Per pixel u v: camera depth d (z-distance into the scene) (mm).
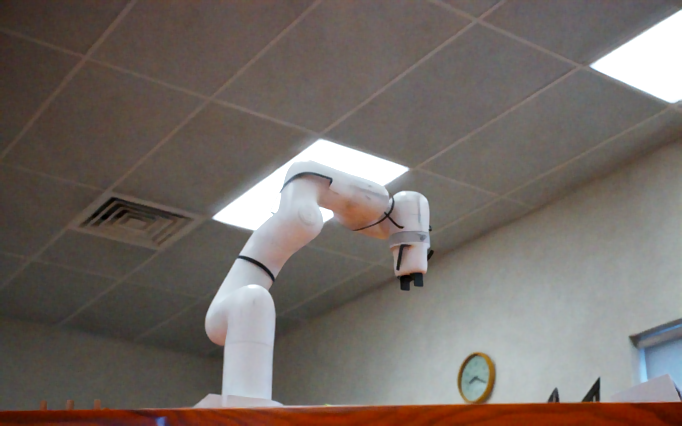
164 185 5984
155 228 6535
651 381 1721
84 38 4674
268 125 5372
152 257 6924
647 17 4539
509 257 6349
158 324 8132
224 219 6384
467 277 6633
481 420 1447
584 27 4605
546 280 6041
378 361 7211
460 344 6538
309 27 4602
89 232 6555
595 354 5605
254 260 1974
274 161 5724
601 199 5831
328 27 4602
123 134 5452
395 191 6060
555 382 5798
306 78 4972
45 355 8073
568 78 4978
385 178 5896
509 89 5066
